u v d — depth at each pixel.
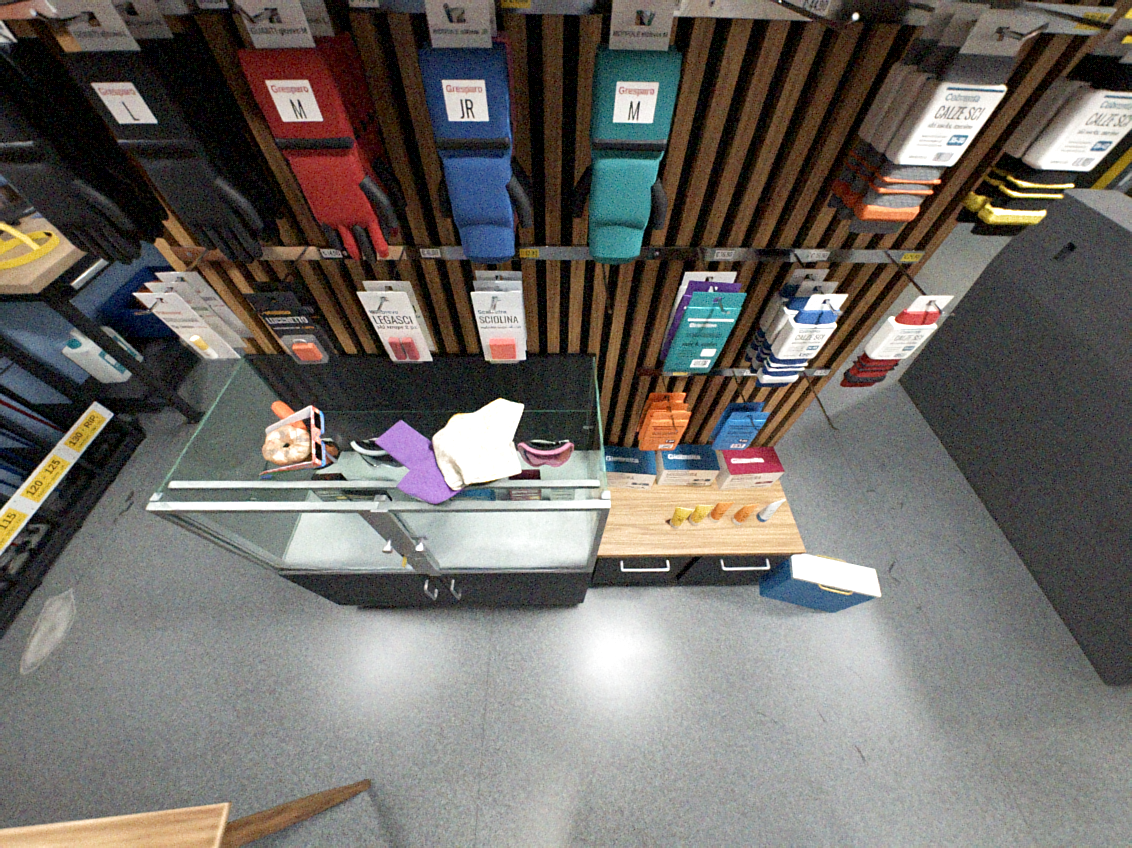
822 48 0.590
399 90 0.626
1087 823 1.225
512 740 1.348
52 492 1.823
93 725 1.346
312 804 0.988
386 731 1.357
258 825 0.825
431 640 1.527
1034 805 1.253
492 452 0.837
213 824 0.702
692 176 0.718
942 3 0.471
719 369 1.114
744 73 0.614
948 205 0.780
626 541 1.303
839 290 0.942
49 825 0.694
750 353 0.939
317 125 0.488
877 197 0.572
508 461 0.841
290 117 0.478
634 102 0.473
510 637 1.538
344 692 1.422
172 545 1.730
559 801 1.257
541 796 1.264
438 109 0.478
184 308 0.730
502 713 1.393
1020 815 1.238
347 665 1.472
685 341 0.802
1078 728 1.374
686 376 1.153
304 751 1.320
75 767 1.278
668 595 1.637
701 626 1.569
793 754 1.333
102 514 1.810
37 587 1.613
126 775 1.271
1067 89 0.497
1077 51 0.574
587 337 1.055
